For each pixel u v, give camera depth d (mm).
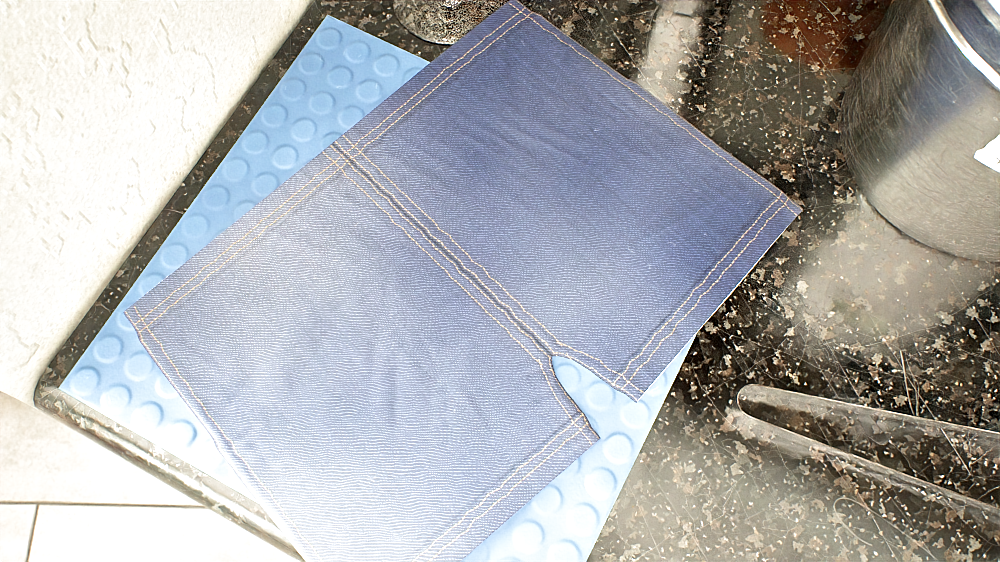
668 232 545
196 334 526
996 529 491
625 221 548
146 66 493
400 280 537
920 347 526
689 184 557
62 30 426
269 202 555
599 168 561
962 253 538
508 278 537
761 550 488
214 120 578
